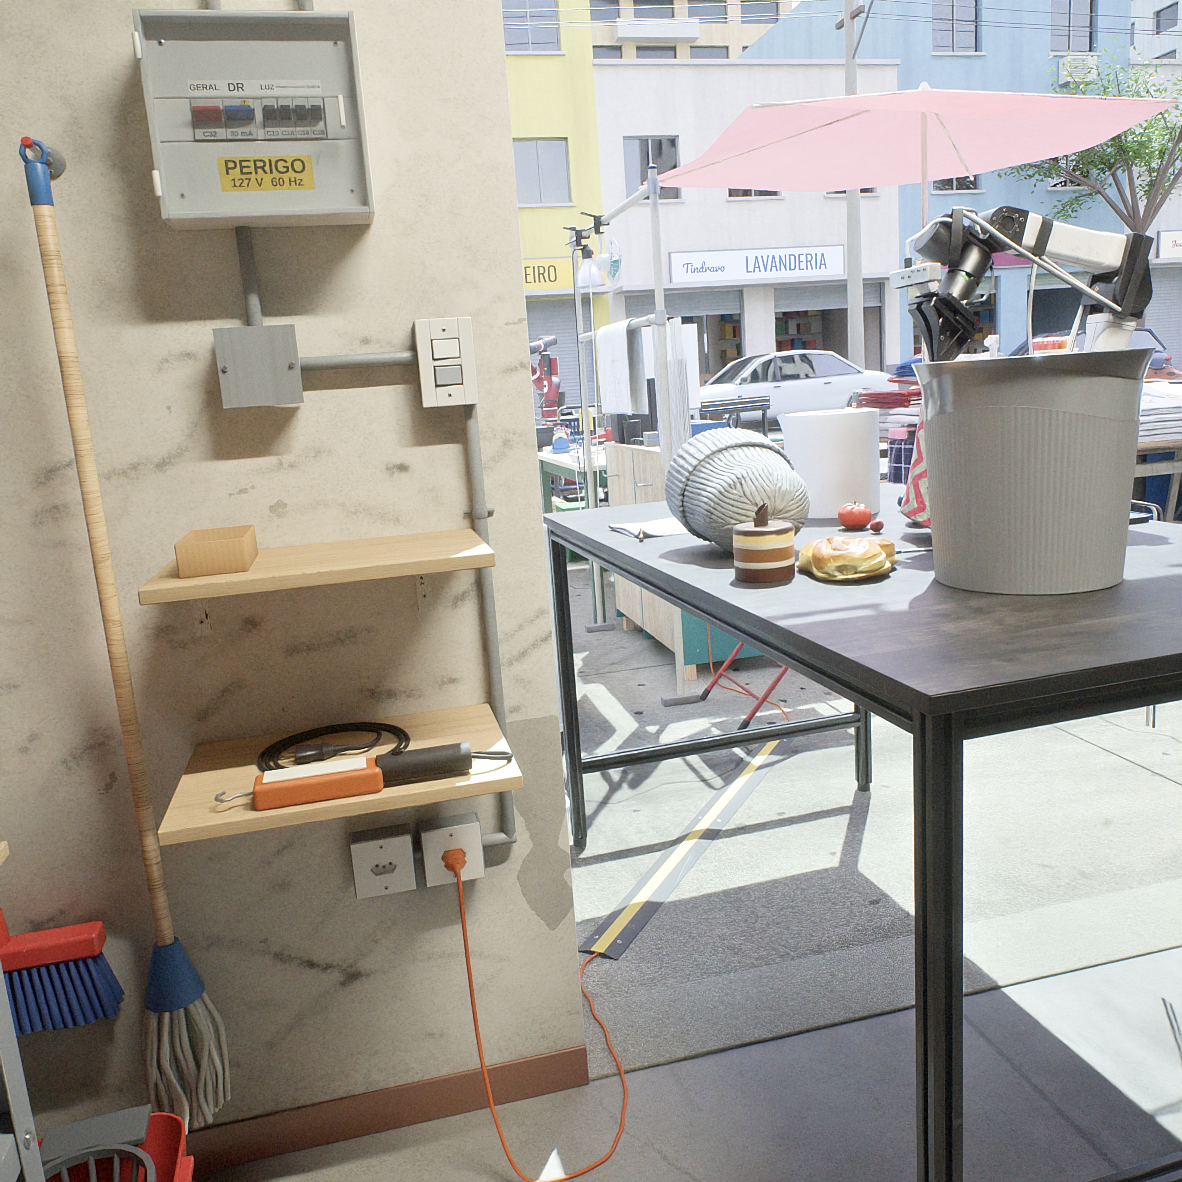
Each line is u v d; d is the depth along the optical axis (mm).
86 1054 1429
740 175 5543
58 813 1364
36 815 1358
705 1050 1677
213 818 1130
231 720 1397
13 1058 819
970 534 1246
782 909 2108
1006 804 2523
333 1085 1526
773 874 2257
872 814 2521
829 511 1950
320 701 1421
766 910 2109
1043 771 2705
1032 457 1178
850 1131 1485
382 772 1171
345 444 1369
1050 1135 1450
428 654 1446
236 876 1436
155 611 1348
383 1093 1540
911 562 1471
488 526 1434
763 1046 1685
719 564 1562
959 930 951
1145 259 1628
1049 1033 1667
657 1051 1683
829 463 1931
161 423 1310
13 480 1281
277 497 1360
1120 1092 1524
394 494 1396
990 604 1191
